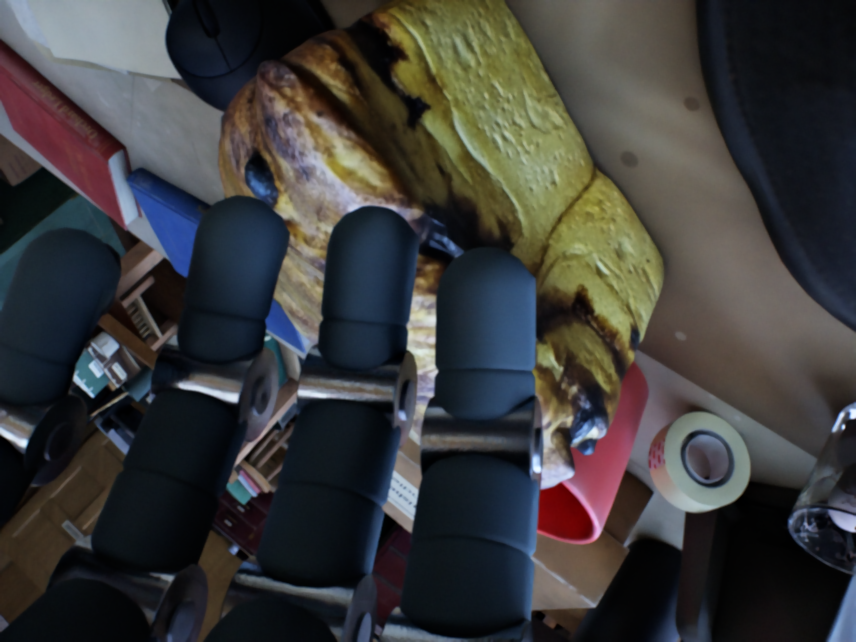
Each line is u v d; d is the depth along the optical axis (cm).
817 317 28.9
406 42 24.1
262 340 10.6
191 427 9.7
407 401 11.2
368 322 10.7
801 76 20.4
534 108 28.2
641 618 50.9
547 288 27.9
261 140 23.2
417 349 24.4
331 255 11.0
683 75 25.0
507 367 9.6
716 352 34.9
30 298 8.4
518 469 9.2
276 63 21.3
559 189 29.2
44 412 8.5
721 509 41.4
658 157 28.5
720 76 22.7
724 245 29.6
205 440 9.7
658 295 32.1
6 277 311.7
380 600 269.2
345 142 21.4
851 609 35.0
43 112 67.6
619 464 37.5
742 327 32.4
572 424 27.6
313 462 9.9
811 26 19.3
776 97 21.6
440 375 10.0
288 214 23.8
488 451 9.4
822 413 32.9
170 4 42.9
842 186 21.8
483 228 25.8
